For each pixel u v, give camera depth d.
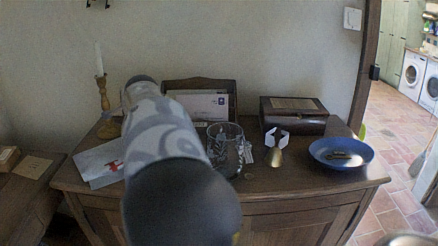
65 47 0.741
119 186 0.506
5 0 0.612
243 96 0.852
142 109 0.222
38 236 0.500
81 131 0.900
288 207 0.548
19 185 0.530
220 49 0.777
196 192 0.144
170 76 0.812
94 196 0.523
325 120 0.695
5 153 0.606
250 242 0.618
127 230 0.138
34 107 0.842
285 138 0.655
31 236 0.465
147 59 0.782
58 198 0.661
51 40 0.723
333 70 0.814
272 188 0.515
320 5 0.710
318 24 0.740
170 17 0.724
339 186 0.506
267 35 0.758
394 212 1.259
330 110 0.887
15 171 0.582
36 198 0.510
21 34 0.694
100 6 0.689
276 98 0.779
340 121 0.811
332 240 0.644
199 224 0.134
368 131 2.336
